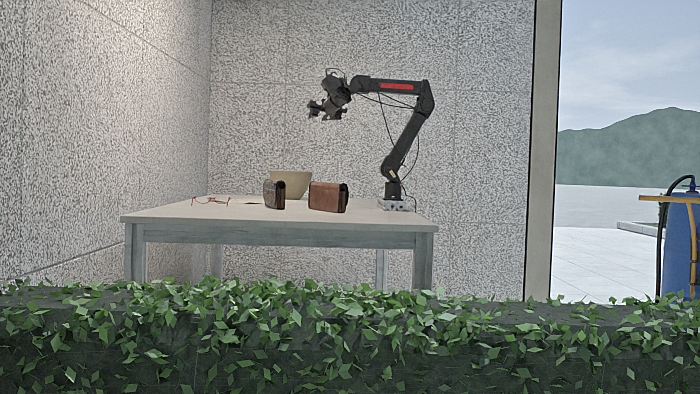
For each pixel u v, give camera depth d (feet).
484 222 11.960
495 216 11.956
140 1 7.762
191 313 3.458
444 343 3.374
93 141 6.473
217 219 5.782
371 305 3.551
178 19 9.519
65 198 5.860
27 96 5.087
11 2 4.780
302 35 11.827
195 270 11.180
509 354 3.340
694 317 3.615
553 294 18.174
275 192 7.147
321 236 5.881
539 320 3.555
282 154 11.907
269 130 11.891
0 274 4.763
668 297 4.231
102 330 3.290
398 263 11.985
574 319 3.603
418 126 7.990
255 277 11.991
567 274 21.899
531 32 11.831
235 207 7.340
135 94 7.713
